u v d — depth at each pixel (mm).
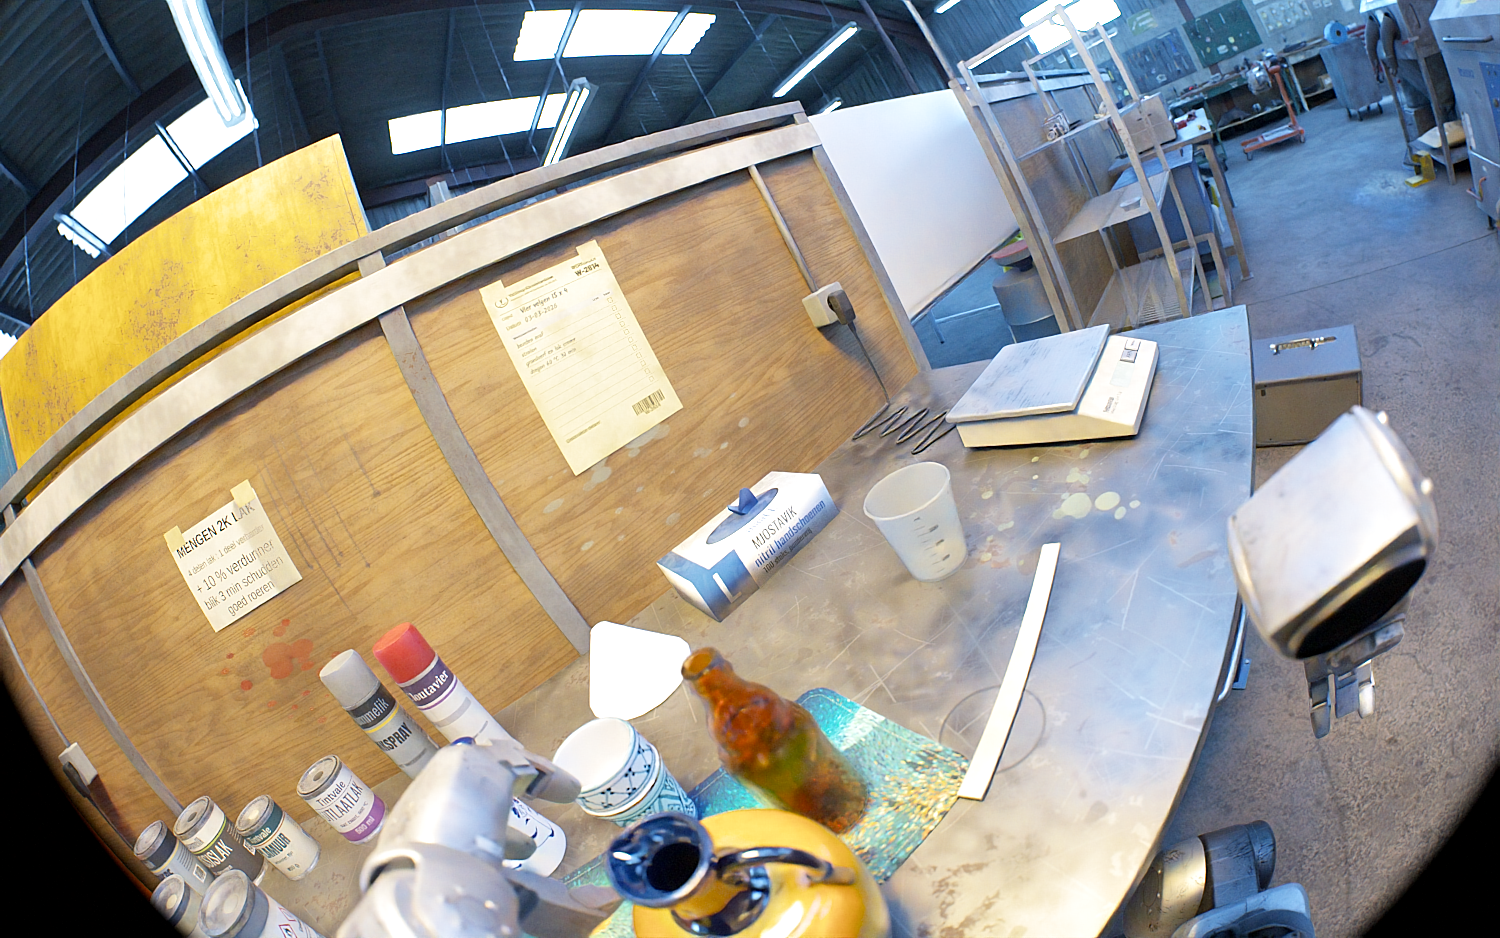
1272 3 4131
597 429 729
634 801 242
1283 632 78
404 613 503
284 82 3718
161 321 374
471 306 656
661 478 771
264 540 406
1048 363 643
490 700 532
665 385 808
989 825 191
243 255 480
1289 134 3438
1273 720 465
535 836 251
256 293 456
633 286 811
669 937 104
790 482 713
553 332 720
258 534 403
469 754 145
